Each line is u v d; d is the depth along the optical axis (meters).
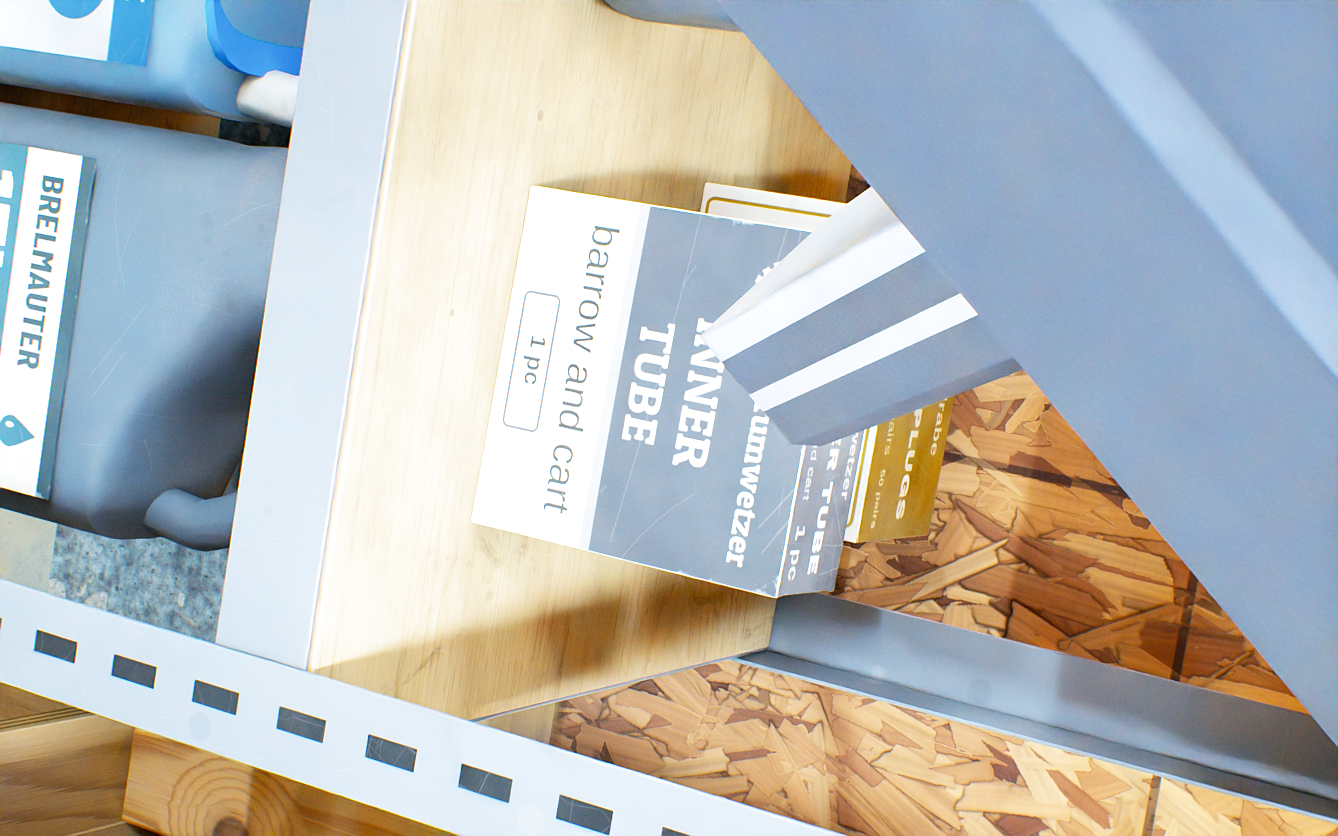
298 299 0.720
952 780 1.170
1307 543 0.122
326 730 0.712
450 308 0.754
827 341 0.172
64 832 1.183
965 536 1.166
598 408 0.769
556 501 0.776
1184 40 0.107
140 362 0.918
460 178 0.744
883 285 0.158
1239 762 0.964
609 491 0.766
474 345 0.772
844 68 0.123
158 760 1.213
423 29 0.707
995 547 1.158
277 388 0.724
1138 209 0.114
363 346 0.711
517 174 0.776
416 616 0.772
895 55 0.120
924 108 0.121
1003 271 0.125
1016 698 1.013
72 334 0.929
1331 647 0.127
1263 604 0.129
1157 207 0.113
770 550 0.736
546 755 0.672
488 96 0.750
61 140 0.945
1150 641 1.119
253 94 0.965
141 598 1.286
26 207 0.939
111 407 0.923
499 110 0.758
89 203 0.922
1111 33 0.109
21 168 0.940
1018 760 1.152
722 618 1.013
